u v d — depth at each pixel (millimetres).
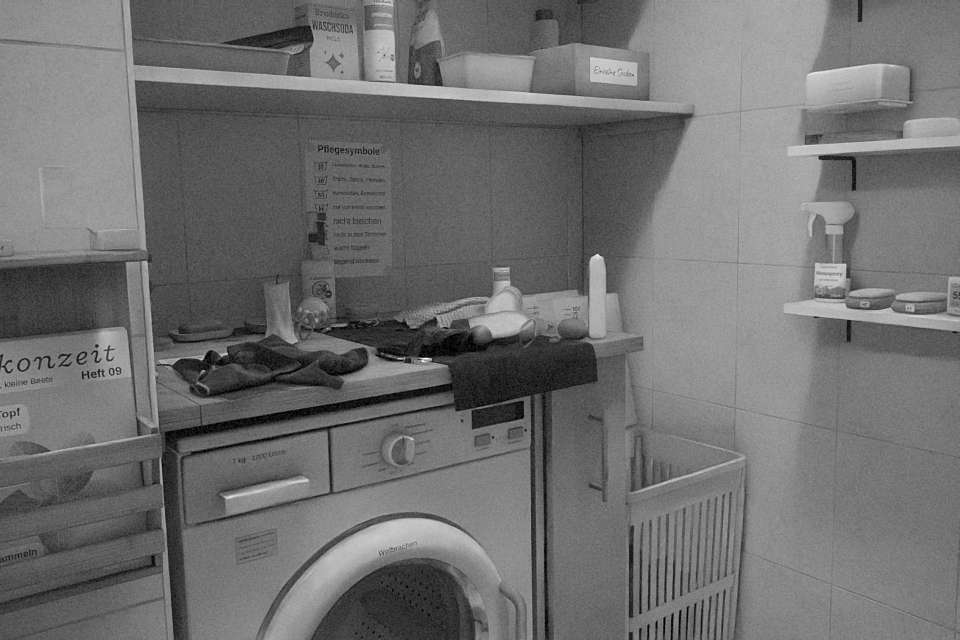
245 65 1407
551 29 2065
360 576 1274
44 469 897
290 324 1571
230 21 1734
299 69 1716
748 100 1884
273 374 1227
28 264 871
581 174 2323
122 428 997
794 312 1670
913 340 1639
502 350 1459
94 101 991
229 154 1757
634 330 2224
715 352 2020
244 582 1214
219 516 1180
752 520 1979
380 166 1961
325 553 1274
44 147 965
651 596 1800
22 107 948
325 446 1265
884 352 1688
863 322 1717
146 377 1053
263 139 1796
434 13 1765
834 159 1652
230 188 1765
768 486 1935
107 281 1006
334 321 1824
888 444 1698
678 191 2065
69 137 979
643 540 1761
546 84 1871
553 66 1849
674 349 2121
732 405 1995
